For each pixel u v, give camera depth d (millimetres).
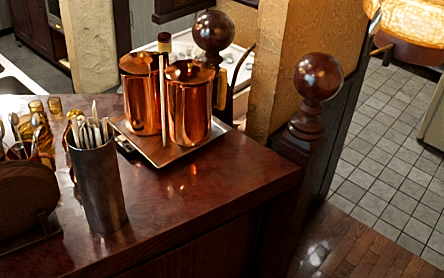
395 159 2671
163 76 918
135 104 1013
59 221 847
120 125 1110
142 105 1016
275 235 1260
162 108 970
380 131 2923
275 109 1261
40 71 3323
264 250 1342
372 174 2538
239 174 1007
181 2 1971
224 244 1190
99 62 2962
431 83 3597
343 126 1962
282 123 1356
